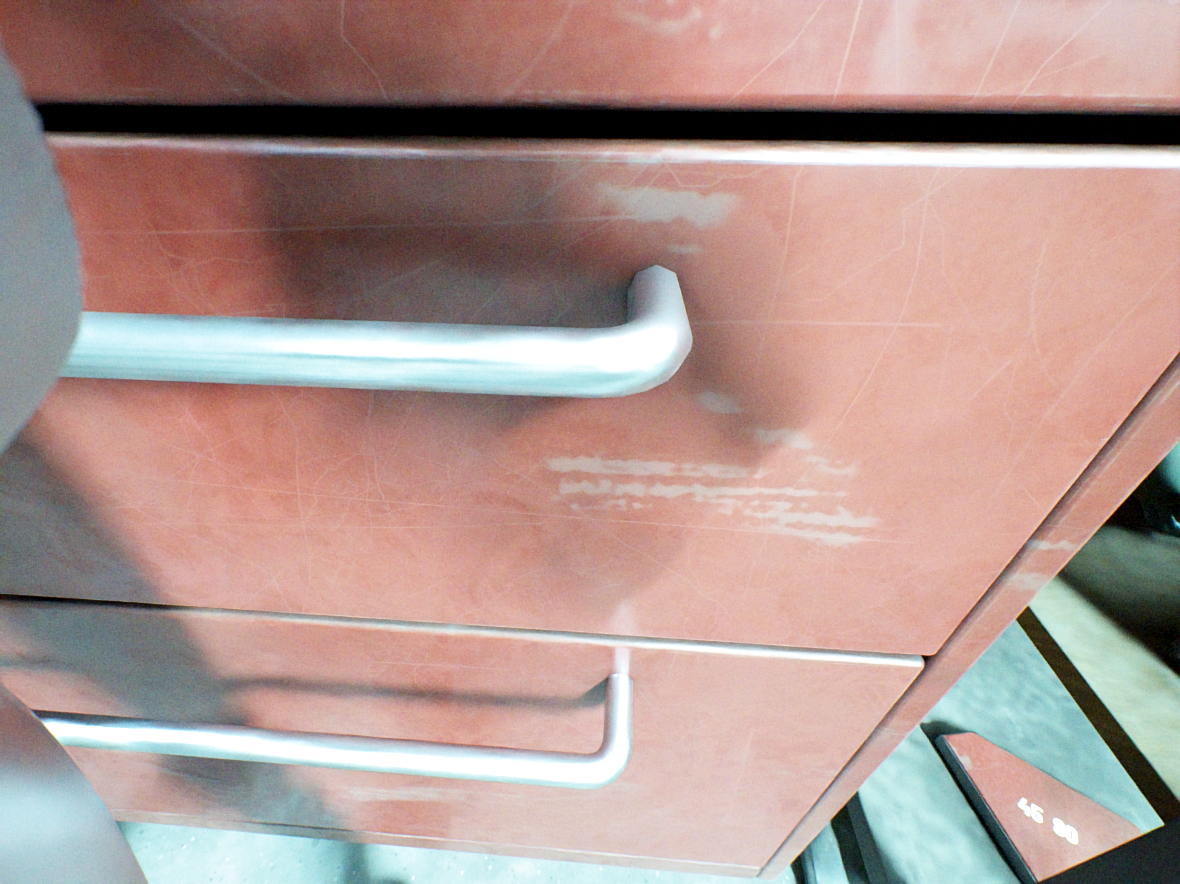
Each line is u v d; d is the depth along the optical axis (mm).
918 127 215
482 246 105
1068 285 101
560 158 94
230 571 183
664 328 80
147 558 182
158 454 149
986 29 79
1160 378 116
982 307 105
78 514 169
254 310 118
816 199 95
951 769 432
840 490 139
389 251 107
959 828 398
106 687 252
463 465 143
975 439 125
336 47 86
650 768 265
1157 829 196
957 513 141
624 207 98
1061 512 141
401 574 177
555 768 179
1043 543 148
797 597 169
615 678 207
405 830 366
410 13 83
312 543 170
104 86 92
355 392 130
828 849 494
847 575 160
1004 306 105
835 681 199
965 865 379
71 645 227
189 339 78
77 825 135
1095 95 83
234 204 103
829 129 310
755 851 338
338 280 112
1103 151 89
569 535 158
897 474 134
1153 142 119
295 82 90
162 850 491
